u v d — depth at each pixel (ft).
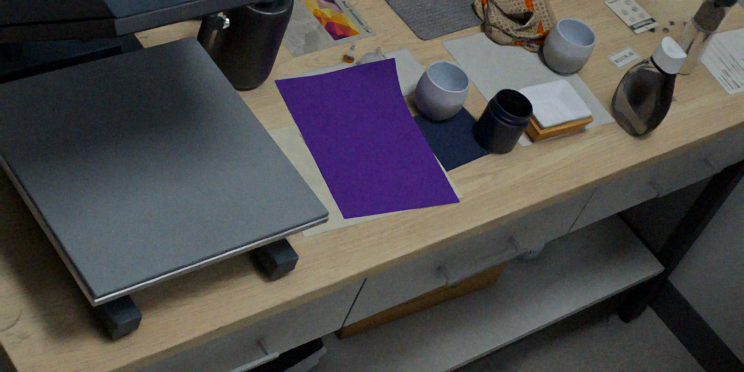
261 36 7.276
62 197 6.264
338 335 9.108
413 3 8.492
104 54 7.239
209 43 7.754
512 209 7.610
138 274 6.112
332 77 7.836
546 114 8.088
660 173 8.780
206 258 6.298
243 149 6.781
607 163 8.086
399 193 7.425
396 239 7.216
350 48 7.933
